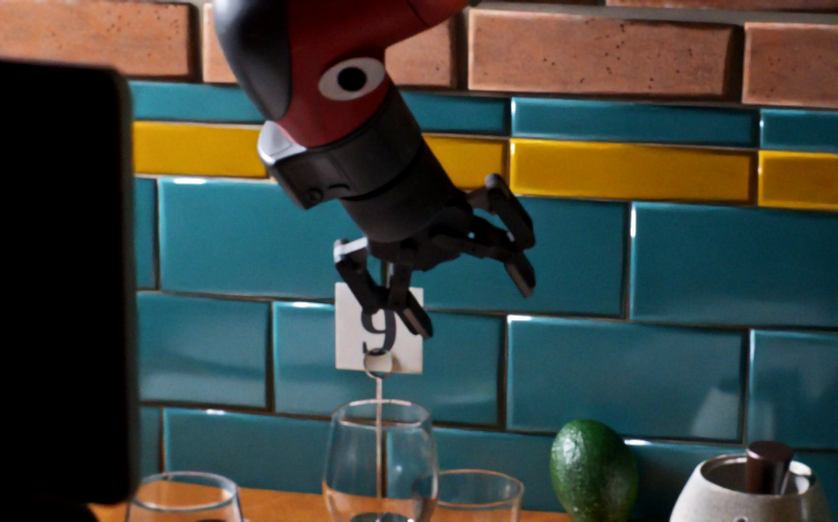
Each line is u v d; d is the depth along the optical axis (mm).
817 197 1649
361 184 1418
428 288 1713
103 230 709
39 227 718
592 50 1654
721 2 1633
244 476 1771
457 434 1734
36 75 712
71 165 708
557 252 1691
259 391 1753
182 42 1705
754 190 1658
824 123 1637
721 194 1661
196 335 1753
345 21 1327
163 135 1723
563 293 1697
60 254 716
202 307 1747
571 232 1686
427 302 1715
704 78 1645
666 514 1719
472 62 1671
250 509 1710
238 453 1768
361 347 1631
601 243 1684
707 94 1647
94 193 707
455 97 1680
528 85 1667
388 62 1682
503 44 1664
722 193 1660
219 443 1768
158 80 1719
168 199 1732
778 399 1686
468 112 1679
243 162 1718
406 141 1421
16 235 723
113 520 1671
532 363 1712
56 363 725
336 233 1716
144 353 1763
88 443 727
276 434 1759
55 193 713
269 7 1325
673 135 1657
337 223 1714
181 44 1705
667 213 1670
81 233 711
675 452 1708
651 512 1721
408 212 1442
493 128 1679
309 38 1332
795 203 1653
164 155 1726
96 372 720
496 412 1725
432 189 1449
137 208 1739
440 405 1731
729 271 1672
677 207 1669
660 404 1702
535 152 1677
